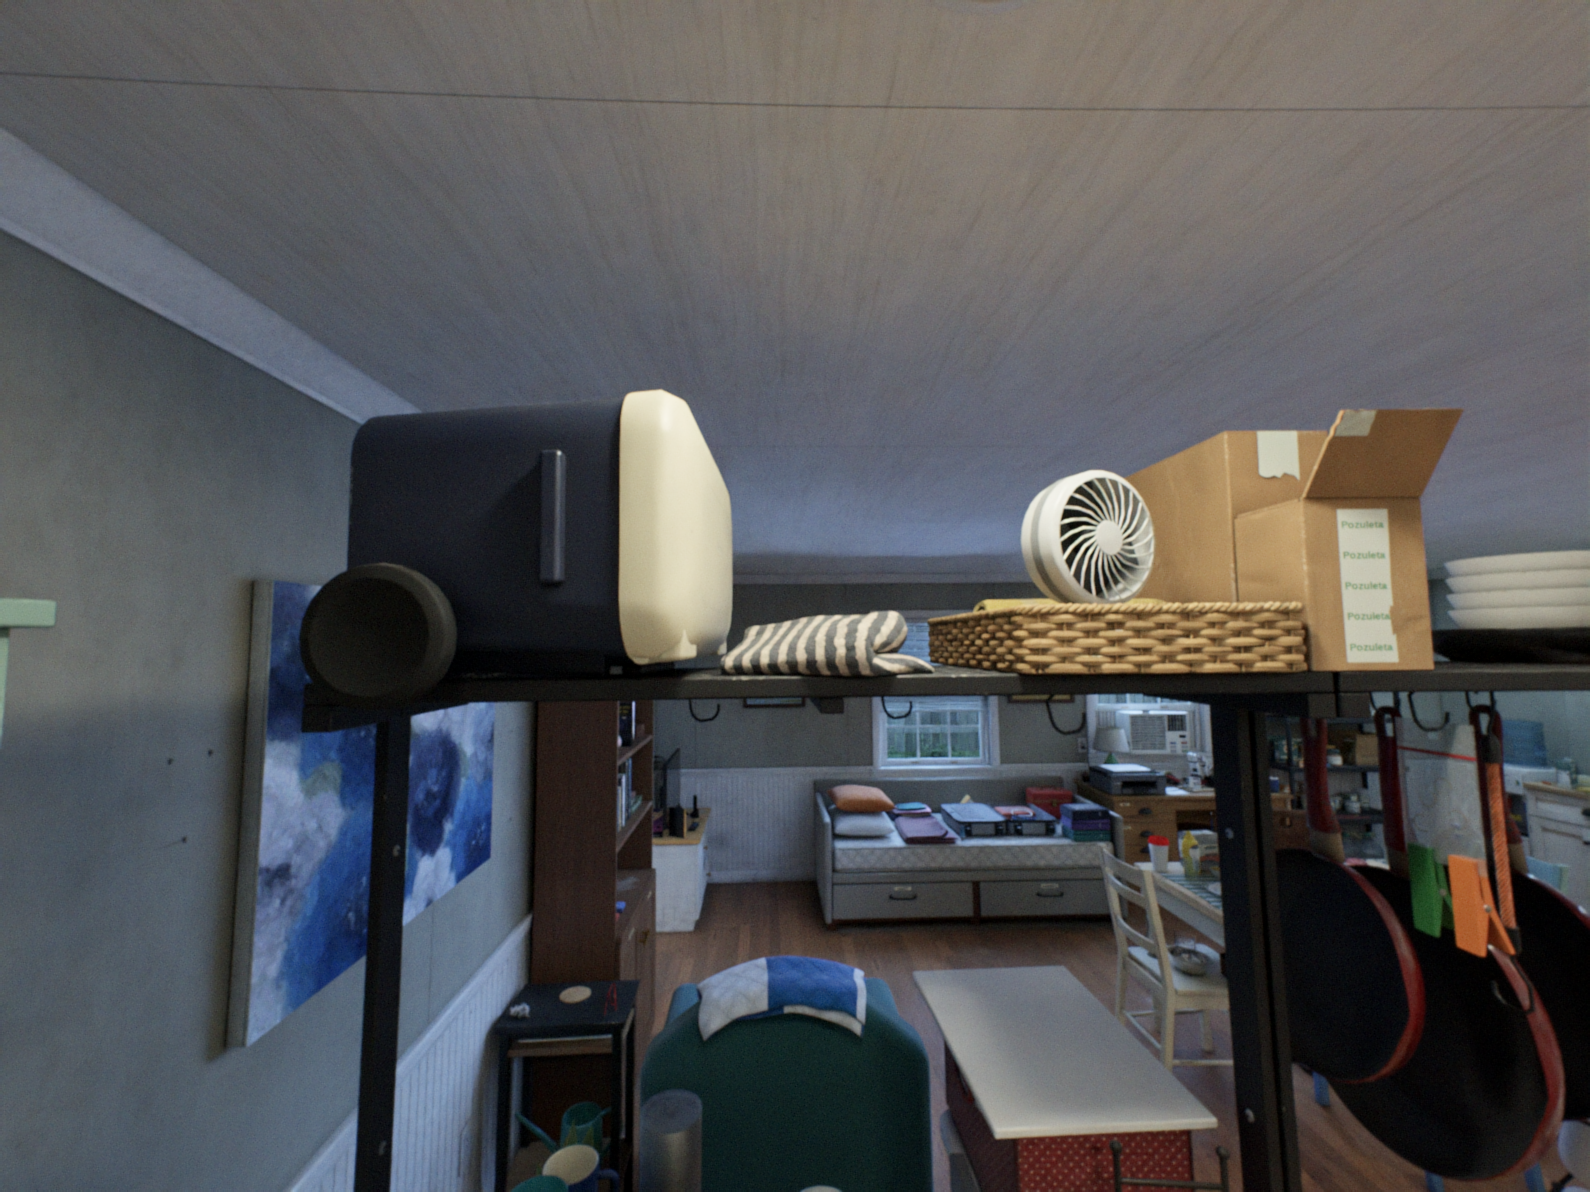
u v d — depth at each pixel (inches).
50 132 30.03
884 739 216.33
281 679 47.14
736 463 83.11
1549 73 27.78
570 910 98.02
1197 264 40.58
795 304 44.50
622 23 24.61
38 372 33.43
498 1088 83.77
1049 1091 34.03
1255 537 30.42
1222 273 41.63
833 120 29.09
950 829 189.71
